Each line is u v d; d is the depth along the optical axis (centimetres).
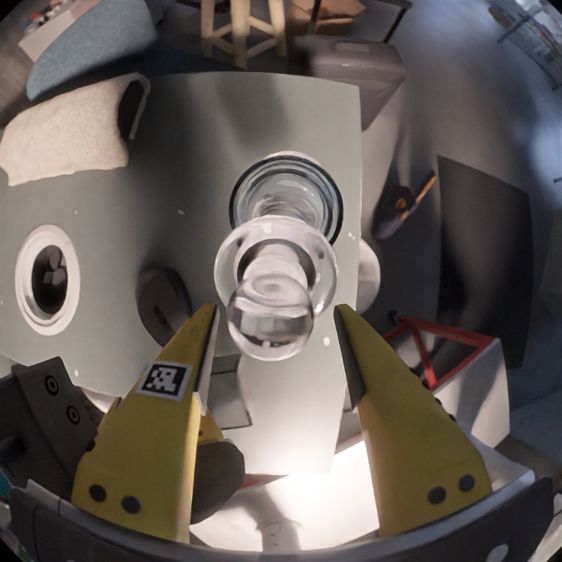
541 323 134.3
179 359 7.3
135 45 48.0
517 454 83.8
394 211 104.1
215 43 97.8
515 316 130.4
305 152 38.9
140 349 37.1
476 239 127.0
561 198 138.3
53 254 41.5
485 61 132.8
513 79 136.3
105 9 28.1
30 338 35.0
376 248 122.6
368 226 122.2
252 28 117.1
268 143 38.5
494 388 55.1
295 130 38.8
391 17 125.0
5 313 34.2
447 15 131.1
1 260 34.0
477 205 127.2
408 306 124.0
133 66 53.6
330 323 39.3
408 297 124.0
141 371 37.1
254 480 53.4
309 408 39.1
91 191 36.2
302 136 38.9
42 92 32.9
